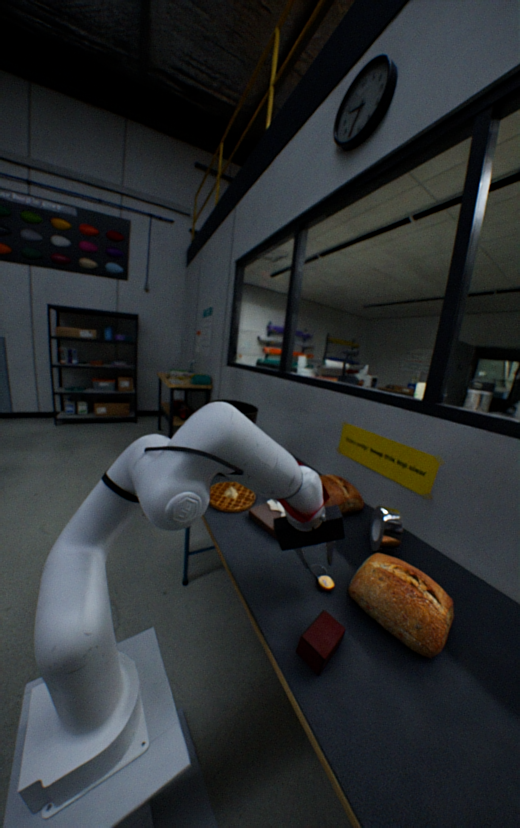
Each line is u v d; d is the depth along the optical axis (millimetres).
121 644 400
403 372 5545
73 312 3369
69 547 296
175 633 976
